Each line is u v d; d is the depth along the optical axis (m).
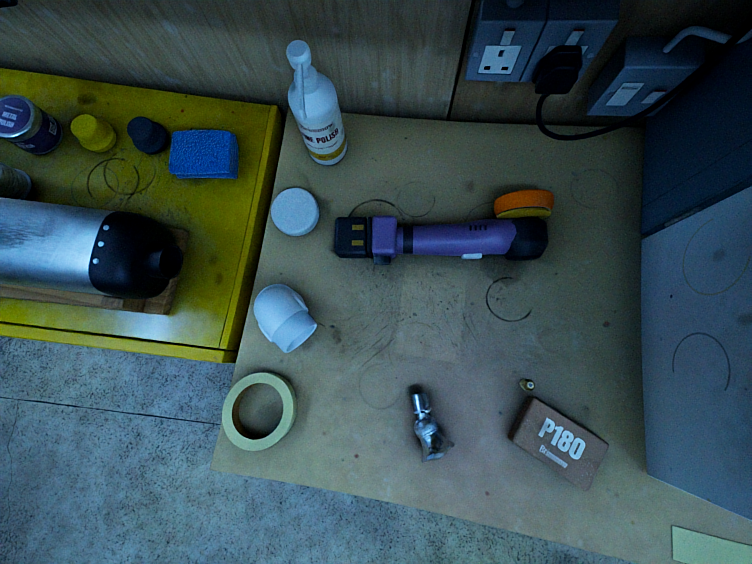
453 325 0.574
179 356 0.601
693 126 0.513
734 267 0.420
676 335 0.484
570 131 0.627
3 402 1.532
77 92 0.715
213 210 0.648
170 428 1.460
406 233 0.555
